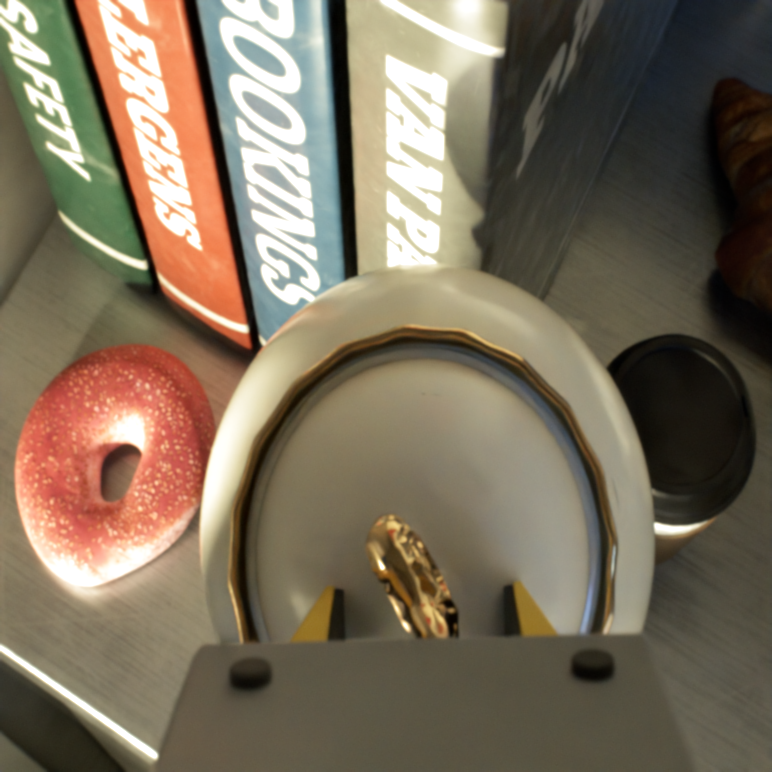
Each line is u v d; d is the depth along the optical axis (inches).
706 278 26.31
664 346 21.24
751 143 25.72
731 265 25.06
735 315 26.06
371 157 17.35
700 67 27.82
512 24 14.37
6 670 34.38
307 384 12.35
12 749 35.59
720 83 27.02
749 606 24.26
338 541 11.70
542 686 7.34
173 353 25.86
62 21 19.40
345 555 11.67
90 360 24.73
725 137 26.33
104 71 19.80
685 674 23.88
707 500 20.58
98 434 24.48
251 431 12.81
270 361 13.07
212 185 20.83
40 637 24.14
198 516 24.83
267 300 22.93
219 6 16.57
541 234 22.32
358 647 7.90
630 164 27.12
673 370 21.19
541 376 12.53
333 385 12.41
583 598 12.16
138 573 24.50
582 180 24.44
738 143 25.95
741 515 24.80
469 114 15.40
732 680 23.85
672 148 27.23
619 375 21.12
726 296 26.19
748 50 27.95
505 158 16.76
